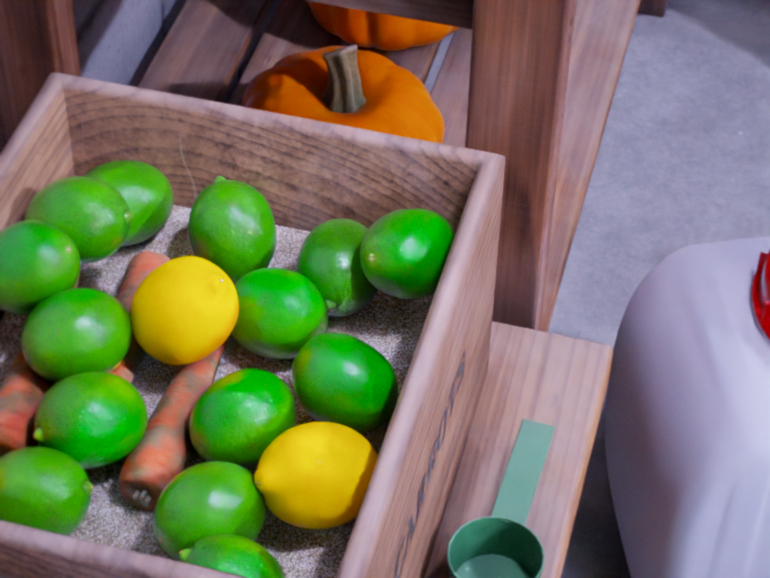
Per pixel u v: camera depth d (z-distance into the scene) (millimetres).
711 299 1423
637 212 2011
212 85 1676
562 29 1176
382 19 1651
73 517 1026
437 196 1186
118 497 1076
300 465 1018
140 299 1098
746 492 1368
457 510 1219
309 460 1019
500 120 1240
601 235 1985
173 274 1088
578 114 1656
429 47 1719
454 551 1167
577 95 1675
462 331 1126
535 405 1284
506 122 1240
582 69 1701
